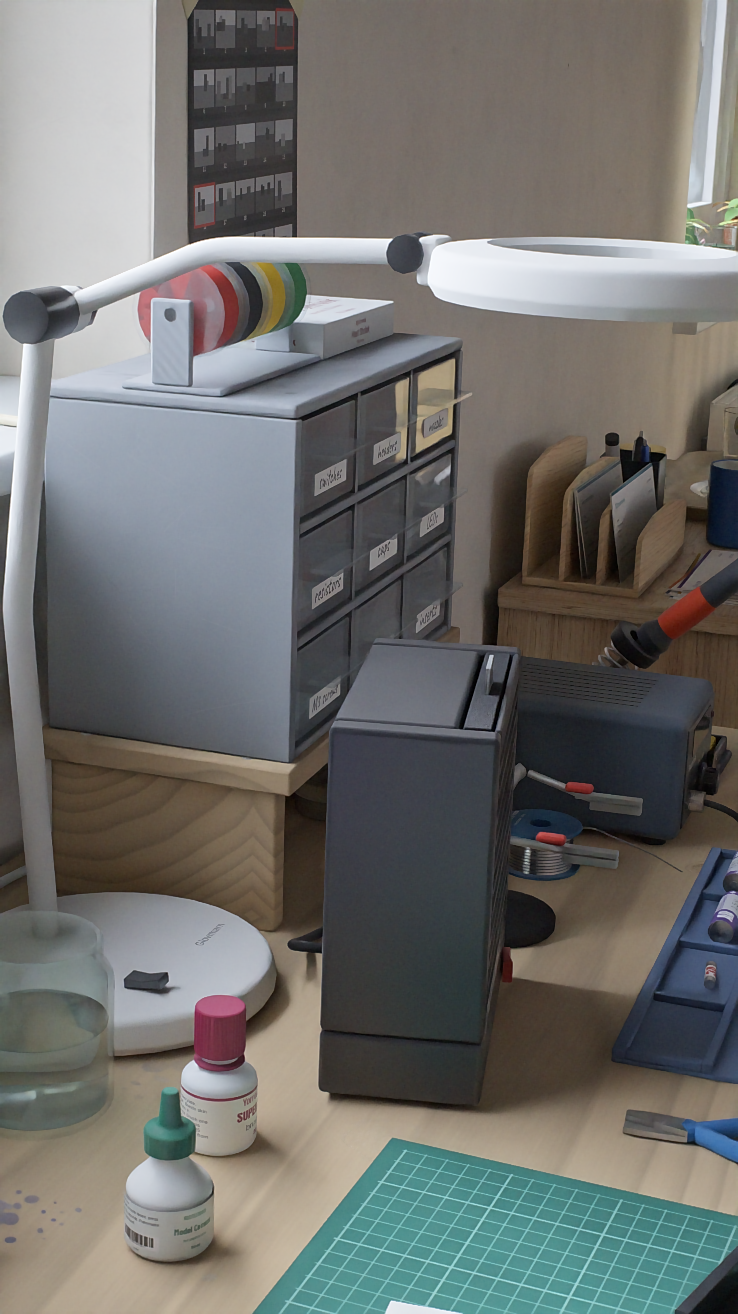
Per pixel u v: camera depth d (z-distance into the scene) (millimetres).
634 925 1176
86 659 1148
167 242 1363
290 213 1558
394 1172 893
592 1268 826
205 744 1137
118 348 1370
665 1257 835
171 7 1323
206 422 1085
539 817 1263
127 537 1119
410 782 911
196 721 1135
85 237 1358
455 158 1937
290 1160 906
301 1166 901
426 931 929
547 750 1299
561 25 2240
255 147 1480
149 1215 816
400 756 908
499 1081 985
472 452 2116
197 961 1051
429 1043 945
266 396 1089
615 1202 876
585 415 2580
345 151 1657
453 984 934
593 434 2636
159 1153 816
